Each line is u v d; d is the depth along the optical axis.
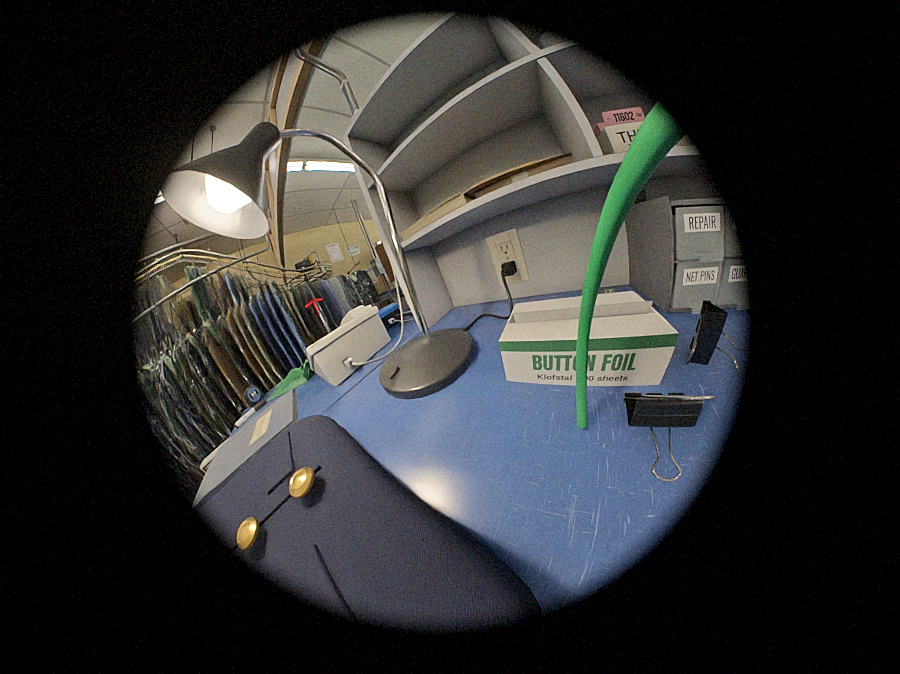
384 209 0.191
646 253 0.112
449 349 0.212
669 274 0.076
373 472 0.073
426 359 0.204
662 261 0.084
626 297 0.097
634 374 0.069
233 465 0.078
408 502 0.054
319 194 1.604
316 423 0.125
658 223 0.072
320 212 2.041
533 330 0.126
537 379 0.128
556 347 0.104
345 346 0.294
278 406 0.229
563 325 0.112
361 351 0.323
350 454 0.086
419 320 0.237
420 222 0.266
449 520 0.051
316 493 0.052
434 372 0.183
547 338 0.108
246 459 0.094
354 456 0.085
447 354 0.204
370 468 0.077
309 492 0.052
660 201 0.055
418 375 0.186
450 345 0.221
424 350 0.218
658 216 0.067
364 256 3.316
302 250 2.247
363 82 0.396
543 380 0.124
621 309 0.082
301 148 0.746
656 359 0.055
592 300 0.051
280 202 0.607
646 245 0.108
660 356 0.052
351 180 1.700
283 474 0.061
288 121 0.200
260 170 0.066
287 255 2.033
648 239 0.100
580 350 0.068
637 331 0.064
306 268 1.531
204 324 0.387
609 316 0.092
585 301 0.054
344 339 0.294
